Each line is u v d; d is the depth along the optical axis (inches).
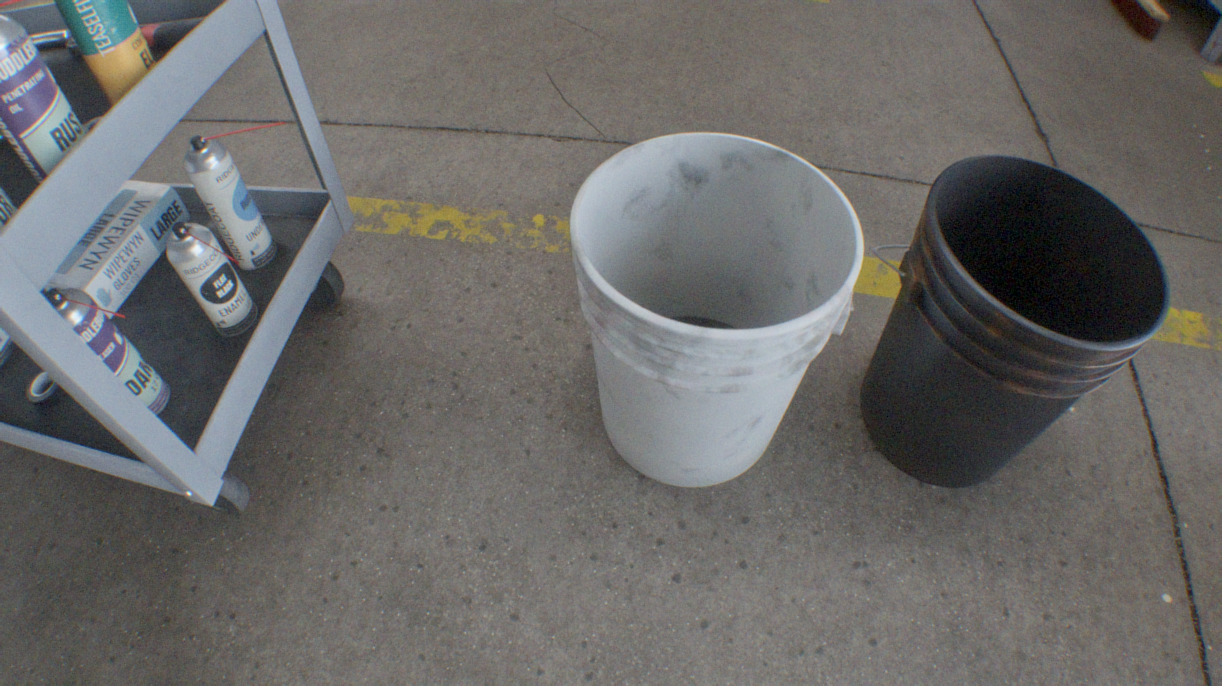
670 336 23.70
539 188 49.65
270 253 36.35
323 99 59.31
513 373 39.44
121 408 21.72
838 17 67.09
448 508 34.21
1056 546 31.10
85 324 24.79
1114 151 52.76
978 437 28.95
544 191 49.42
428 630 30.19
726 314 38.02
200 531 33.20
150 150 21.93
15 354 32.76
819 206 28.53
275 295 32.20
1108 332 27.48
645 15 67.06
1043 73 61.08
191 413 30.16
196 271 29.21
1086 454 34.34
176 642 29.29
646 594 31.16
